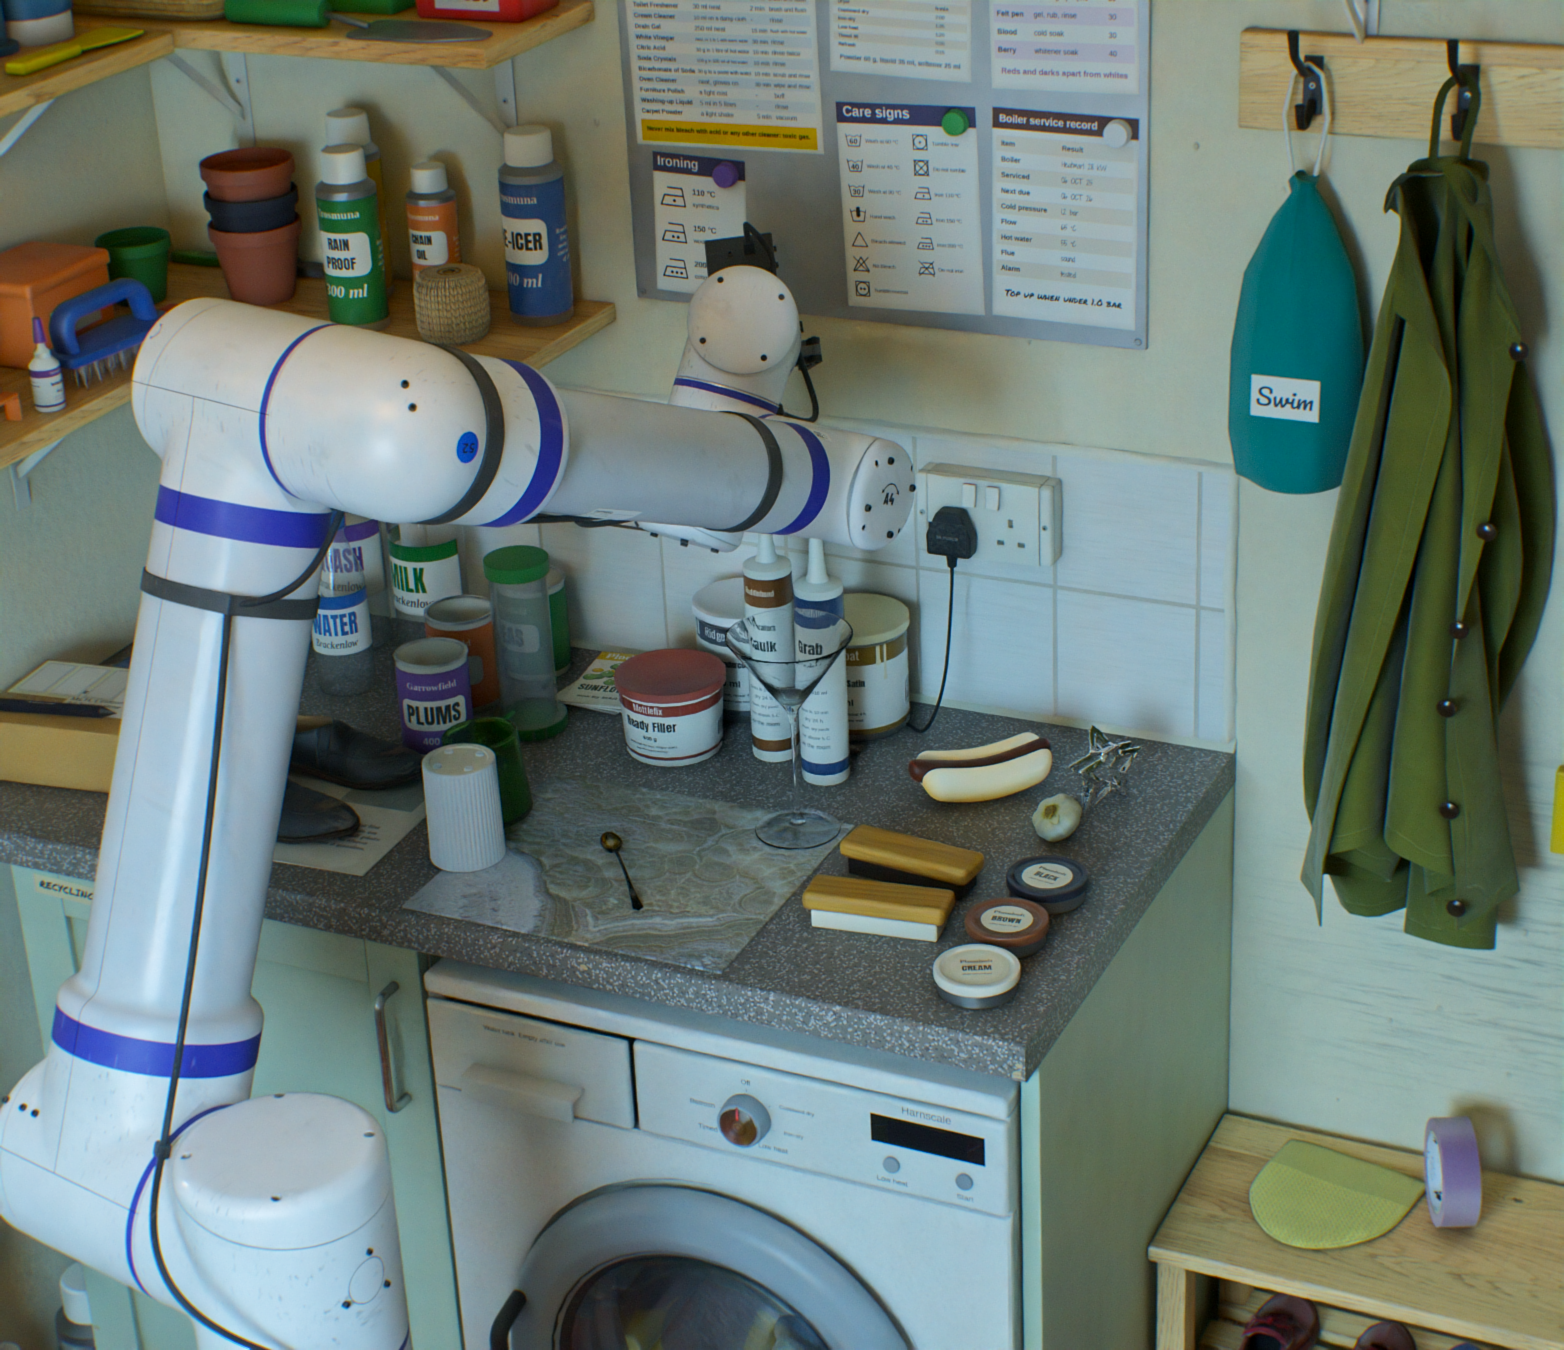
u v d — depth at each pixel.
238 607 2.148
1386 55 2.600
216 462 2.141
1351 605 2.710
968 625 3.045
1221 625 2.917
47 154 3.087
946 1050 2.520
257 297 3.117
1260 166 2.712
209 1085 2.206
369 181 2.974
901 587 3.062
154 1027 2.179
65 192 3.123
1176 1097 2.954
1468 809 2.707
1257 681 2.932
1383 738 2.719
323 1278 2.102
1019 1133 2.570
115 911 2.193
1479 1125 3.029
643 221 3.016
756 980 2.602
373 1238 2.126
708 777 2.966
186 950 2.188
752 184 2.943
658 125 2.962
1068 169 2.788
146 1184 2.159
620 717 3.103
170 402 2.161
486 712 3.129
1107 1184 2.772
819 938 2.664
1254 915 3.044
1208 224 2.758
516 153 2.948
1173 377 2.837
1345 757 2.709
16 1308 3.330
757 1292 3.237
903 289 2.917
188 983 2.135
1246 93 2.669
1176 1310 2.955
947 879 2.705
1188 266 2.784
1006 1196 2.567
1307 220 2.655
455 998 2.794
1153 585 2.932
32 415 2.838
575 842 2.847
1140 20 2.698
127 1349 3.215
